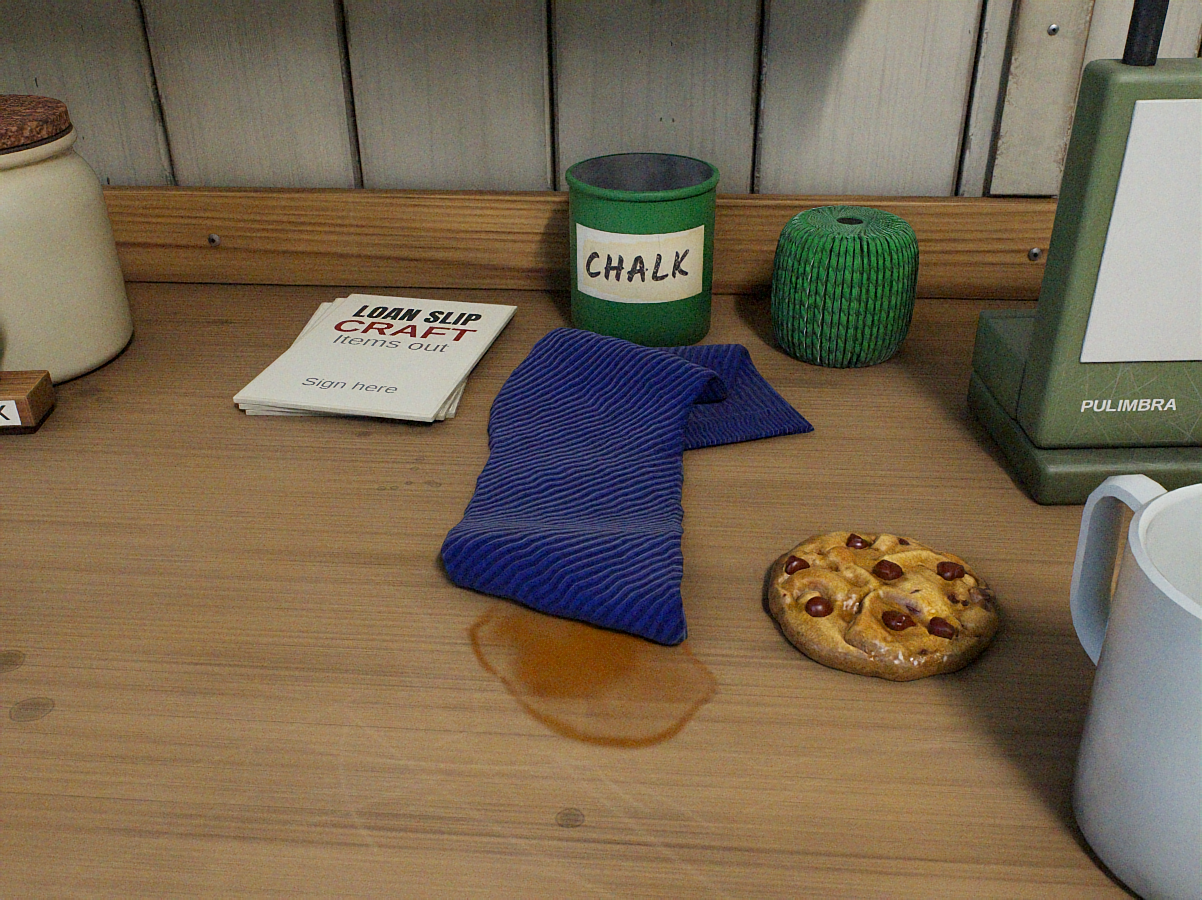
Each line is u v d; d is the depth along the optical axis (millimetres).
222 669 383
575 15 631
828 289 565
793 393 566
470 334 613
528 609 411
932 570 409
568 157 670
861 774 337
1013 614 405
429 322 629
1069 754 344
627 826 321
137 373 595
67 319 569
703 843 315
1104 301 434
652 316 598
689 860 310
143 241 701
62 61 668
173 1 646
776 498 477
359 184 691
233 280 709
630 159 635
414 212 677
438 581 427
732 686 373
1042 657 384
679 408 517
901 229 571
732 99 646
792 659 384
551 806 328
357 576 430
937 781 335
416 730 356
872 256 557
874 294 564
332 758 346
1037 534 451
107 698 371
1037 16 603
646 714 361
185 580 429
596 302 604
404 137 673
